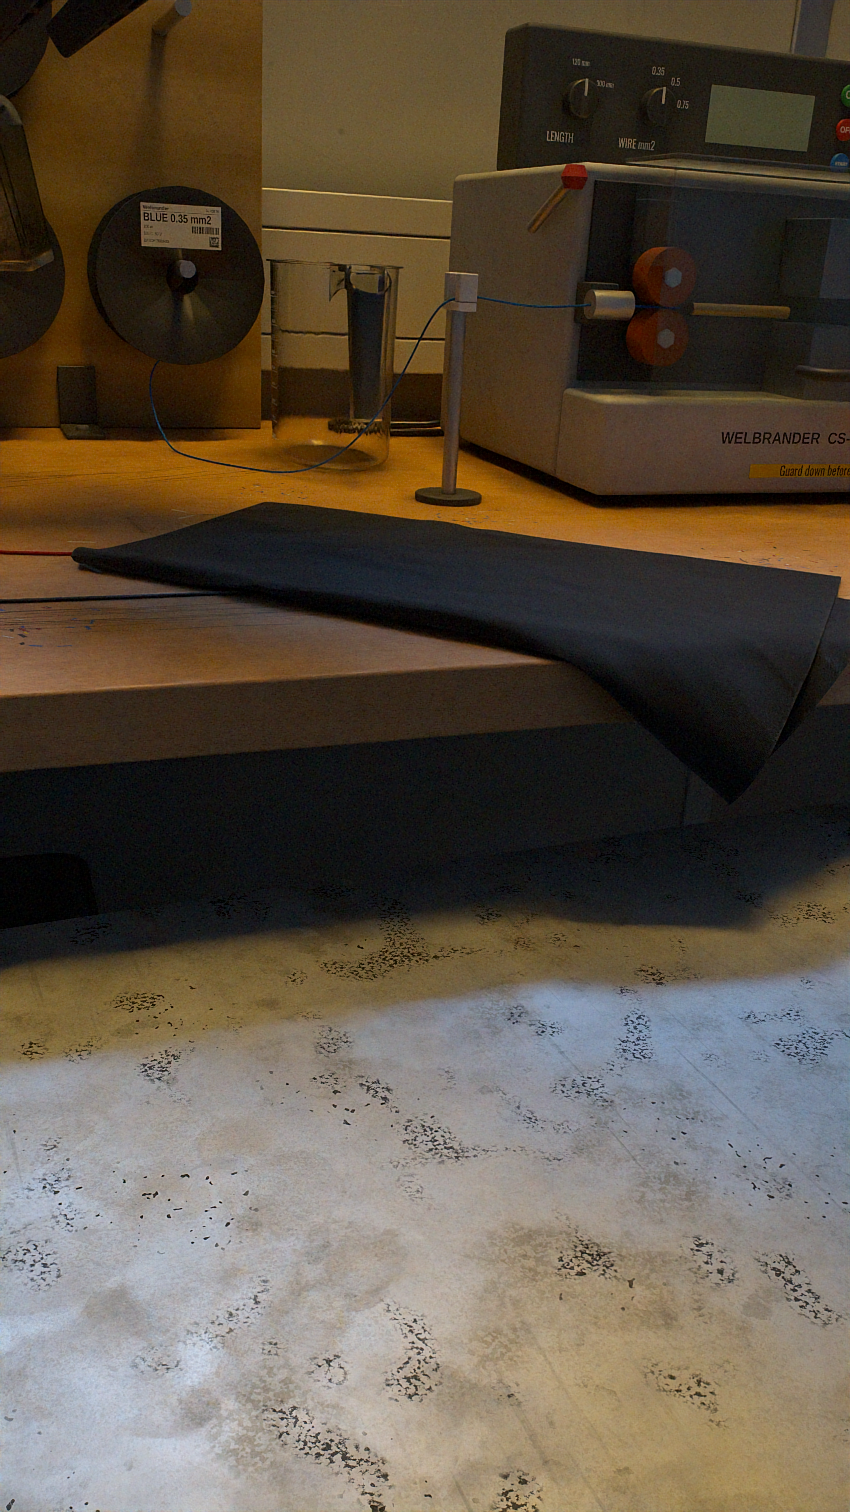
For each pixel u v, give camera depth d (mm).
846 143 1015
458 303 762
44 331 931
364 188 1140
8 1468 273
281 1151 373
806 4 1211
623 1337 315
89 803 1270
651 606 579
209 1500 268
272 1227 344
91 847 1288
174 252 941
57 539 657
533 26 901
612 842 583
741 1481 279
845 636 553
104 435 987
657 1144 384
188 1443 280
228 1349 305
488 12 1120
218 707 462
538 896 530
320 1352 305
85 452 925
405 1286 326
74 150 964
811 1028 448
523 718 508
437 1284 328
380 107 1119
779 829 607
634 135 954
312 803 1356
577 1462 281
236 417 1080
